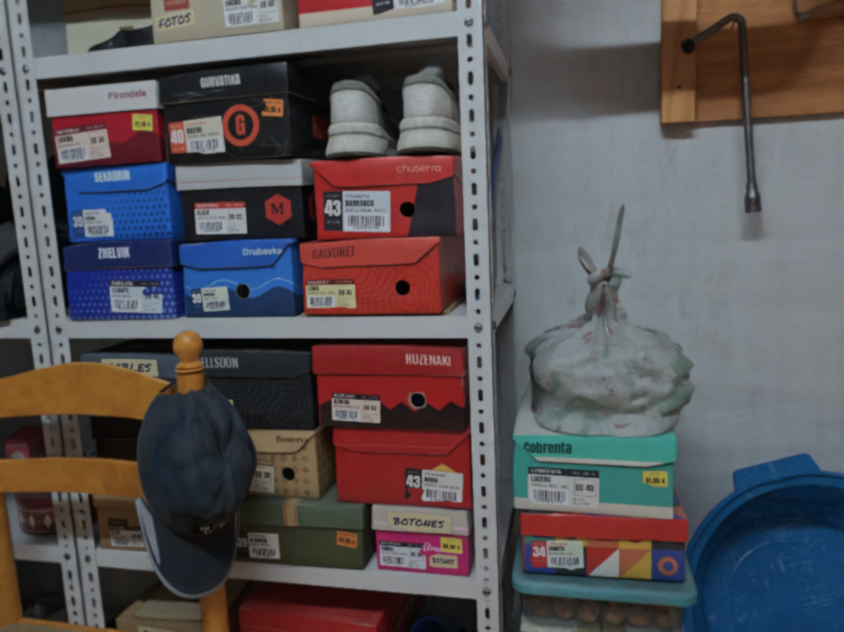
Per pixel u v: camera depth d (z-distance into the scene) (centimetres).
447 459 104.0
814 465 117.7
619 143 128.5
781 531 131.3
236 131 101.9
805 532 130.5
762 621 127.6
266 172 103.2
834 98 118.0
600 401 98.9
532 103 130.8
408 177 98.1
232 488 91.6
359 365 102.9
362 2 94.9
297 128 102.5
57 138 109.1
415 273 98.8
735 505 119.1
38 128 108.9
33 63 107.2
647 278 131.2
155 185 107.6
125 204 110.0
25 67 107.3
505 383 139.4
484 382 99.2
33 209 112.0
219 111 102.1
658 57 124.6
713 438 133.3
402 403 103.0
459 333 99.1
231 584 132.4
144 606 126.6
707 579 131.2
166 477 89.5
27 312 115.0
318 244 101.2
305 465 110.0
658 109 126.0
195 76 101.7
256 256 104.2
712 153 125.2
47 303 113.8
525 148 132.4
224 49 100.1
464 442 102.9
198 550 96.9
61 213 141.2
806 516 130.7
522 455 103.2
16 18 106.6
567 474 101.6
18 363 167.3
